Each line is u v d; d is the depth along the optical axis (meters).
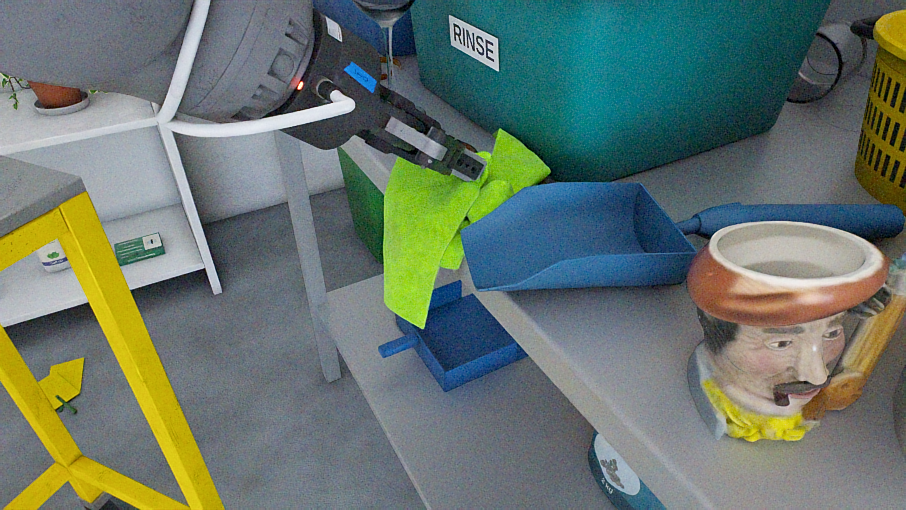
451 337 1.234
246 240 1.955
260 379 1.476
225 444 1.325
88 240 0.604
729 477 0.296
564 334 0.378
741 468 0.300
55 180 0.574
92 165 1.735
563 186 0.441
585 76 0.452
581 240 0.448
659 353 0.364
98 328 1.626
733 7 0.474
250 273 1.815
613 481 0.919
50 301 1.534
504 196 0.452
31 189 0.560
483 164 0.463
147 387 0.723
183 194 1.535
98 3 0.223
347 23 0.872
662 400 0.335
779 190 0.519
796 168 0.550
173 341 1.584
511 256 0.425
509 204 0.439
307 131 0.362
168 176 1.858
